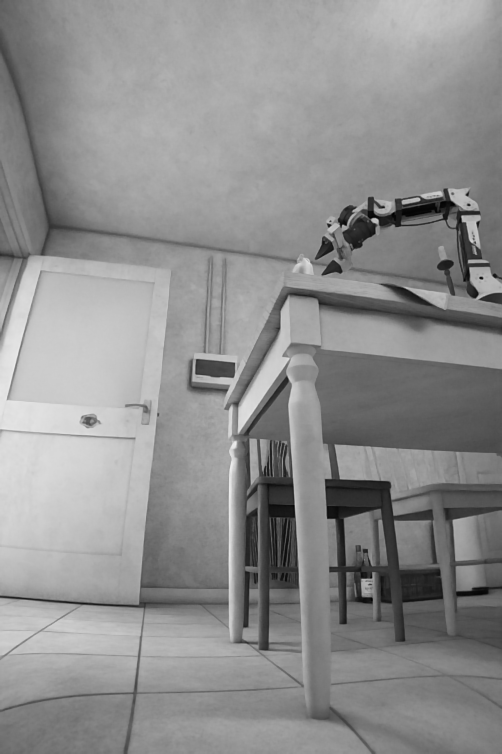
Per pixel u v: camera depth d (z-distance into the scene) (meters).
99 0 1.775
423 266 3.445
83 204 2.872
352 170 2.603
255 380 1.169
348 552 2.517
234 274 3.221
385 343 0.855
